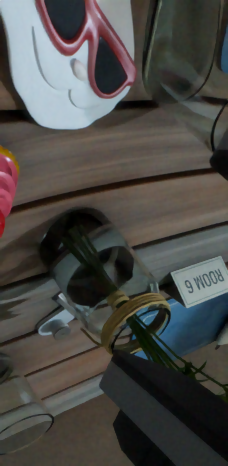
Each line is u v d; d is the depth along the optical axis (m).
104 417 1.317
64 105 0.225
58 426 1.262
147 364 0.070
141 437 0.063
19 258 0.349
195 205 0.430
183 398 0.058
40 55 0.198
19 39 0.193
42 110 0.220
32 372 0.536
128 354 0.070
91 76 0.217
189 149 0.347
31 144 0.250
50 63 0.202
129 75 0.229
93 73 0.216
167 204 0.403
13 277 0.364
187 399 0.059
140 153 0.321
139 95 0.258
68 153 0.279
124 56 0.219
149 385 0.058
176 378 0.072
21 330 0.439
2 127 0.224
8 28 0.191
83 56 0.209
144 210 0.391
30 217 0.316
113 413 1.331
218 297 0.664
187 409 0.053
